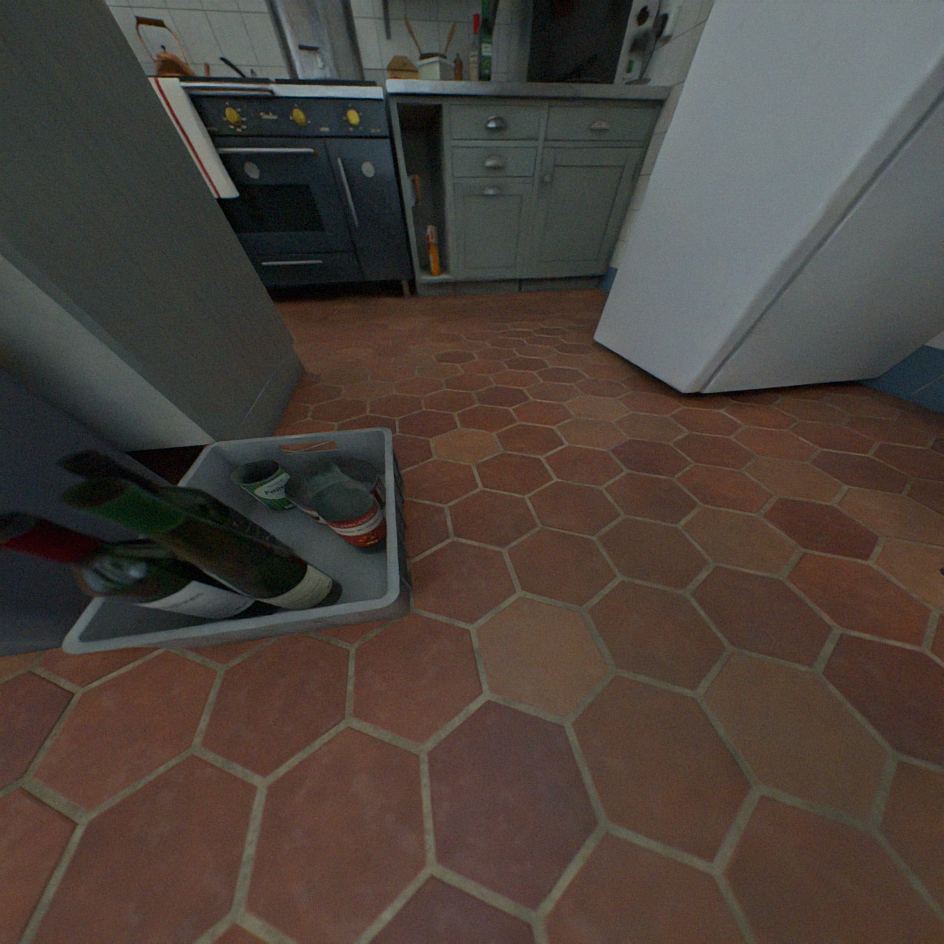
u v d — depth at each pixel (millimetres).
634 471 654
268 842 276
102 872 264
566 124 1379
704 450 704
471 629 413
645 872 260
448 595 449
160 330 485
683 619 418
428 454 707
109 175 451
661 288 830
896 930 238
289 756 319
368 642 401
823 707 343
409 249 1858
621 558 492
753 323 680
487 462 681
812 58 474
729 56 577
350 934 240
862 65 429
